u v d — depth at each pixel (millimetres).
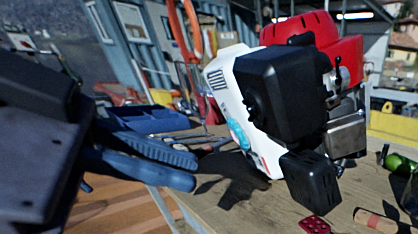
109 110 781
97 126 174
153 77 6015
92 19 5715
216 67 330
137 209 1626
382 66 6582
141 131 672
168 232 1445
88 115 165
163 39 5568
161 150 205
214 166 532
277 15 3783
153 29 5317
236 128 384
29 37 1613
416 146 1320
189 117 926
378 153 724
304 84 246
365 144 383
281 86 229
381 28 6178
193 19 2147
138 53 5552
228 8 6496
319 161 309
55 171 135
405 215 418
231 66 305
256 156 438
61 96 139
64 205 155
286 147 408
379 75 6815
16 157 126
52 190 131
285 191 457
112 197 1729
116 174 179
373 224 356
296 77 235
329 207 364
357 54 381
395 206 443
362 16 5624
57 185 134
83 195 1718
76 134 153
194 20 2152
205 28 4798
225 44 4527
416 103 4173
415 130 2038
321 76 256
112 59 6302
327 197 360
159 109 891
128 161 177
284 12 6390
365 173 575
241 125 390
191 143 656
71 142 148
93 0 5020
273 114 253
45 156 135
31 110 139
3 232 126
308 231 343
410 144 1338
